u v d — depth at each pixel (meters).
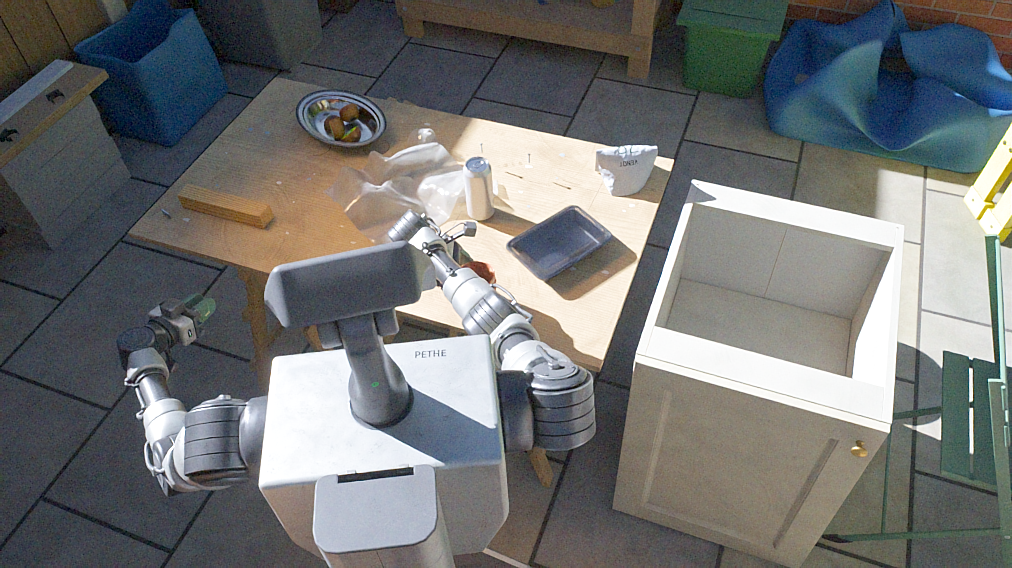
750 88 3.279
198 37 3.245
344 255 0.801
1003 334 1.495
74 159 2.863
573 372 1.034
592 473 2.219
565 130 3.237
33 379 2.505
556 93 3.405
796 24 3.476
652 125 3.236
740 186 2.974
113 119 3.246
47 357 2.562
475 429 0.941
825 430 1.541
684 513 2.024
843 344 2.031
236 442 1.004
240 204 1.892
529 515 2.143
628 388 2.402
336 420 0.957
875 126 3.171
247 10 3.338
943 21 3.353
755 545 1.992
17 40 2.848
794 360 2.004
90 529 2.163
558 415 1.012
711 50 3.200
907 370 2.405
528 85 3.451
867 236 1.806
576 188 1.951
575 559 2.058
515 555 2.072
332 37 3.768
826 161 3.050
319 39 3.724
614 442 2.281
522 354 1.146
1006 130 2.919
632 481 1.980
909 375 2.393
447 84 3.478
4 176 2.613
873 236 1.805
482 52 3.636
